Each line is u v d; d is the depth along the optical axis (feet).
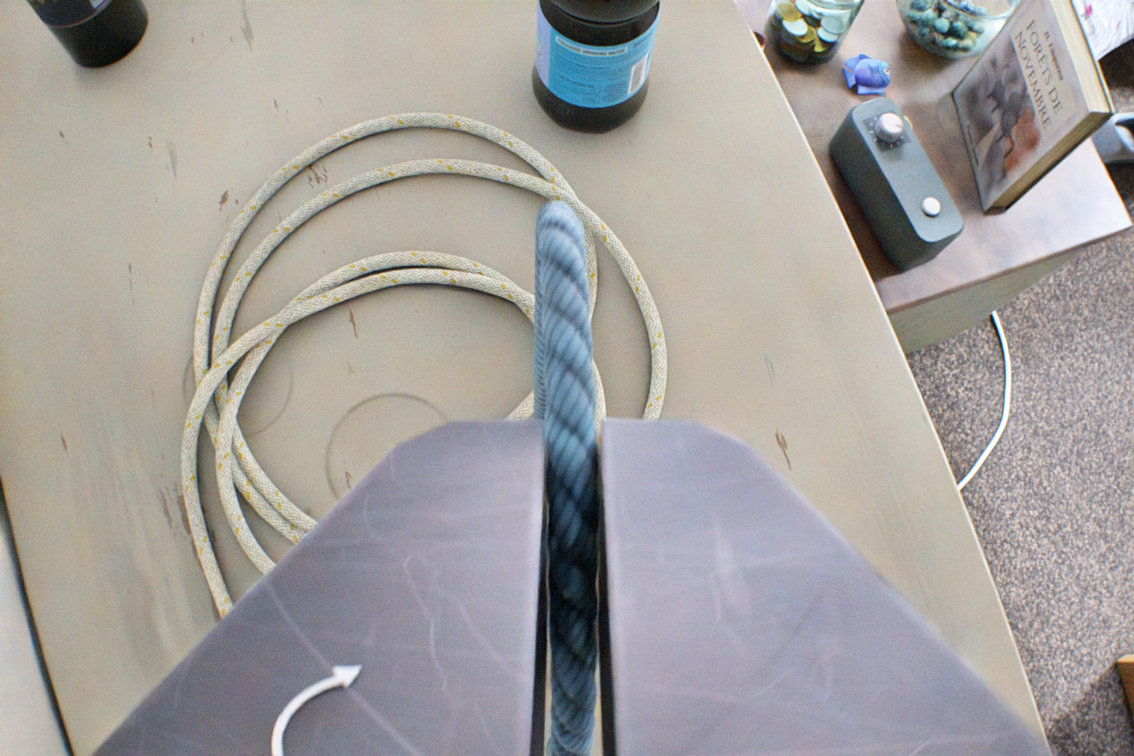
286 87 1.496
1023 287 3.312
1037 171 2.435
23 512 1.326
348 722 0.197
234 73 1.499
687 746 0.191
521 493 0.278
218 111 1.482
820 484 1.392
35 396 1.365
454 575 0.243
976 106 2.636
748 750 0.190
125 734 0.190
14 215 1.429
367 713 0.199
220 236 1.435
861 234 2.657
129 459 1.353
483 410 1.394
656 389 1.388
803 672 0.211
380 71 1.509
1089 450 4.155
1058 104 2.192
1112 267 4.371
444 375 1.402
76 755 1.252
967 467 4.110
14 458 1.343
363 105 1.494
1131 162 4.507
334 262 1.433
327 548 0.254
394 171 1.447
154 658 1.291
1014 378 4.213
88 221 1.432
